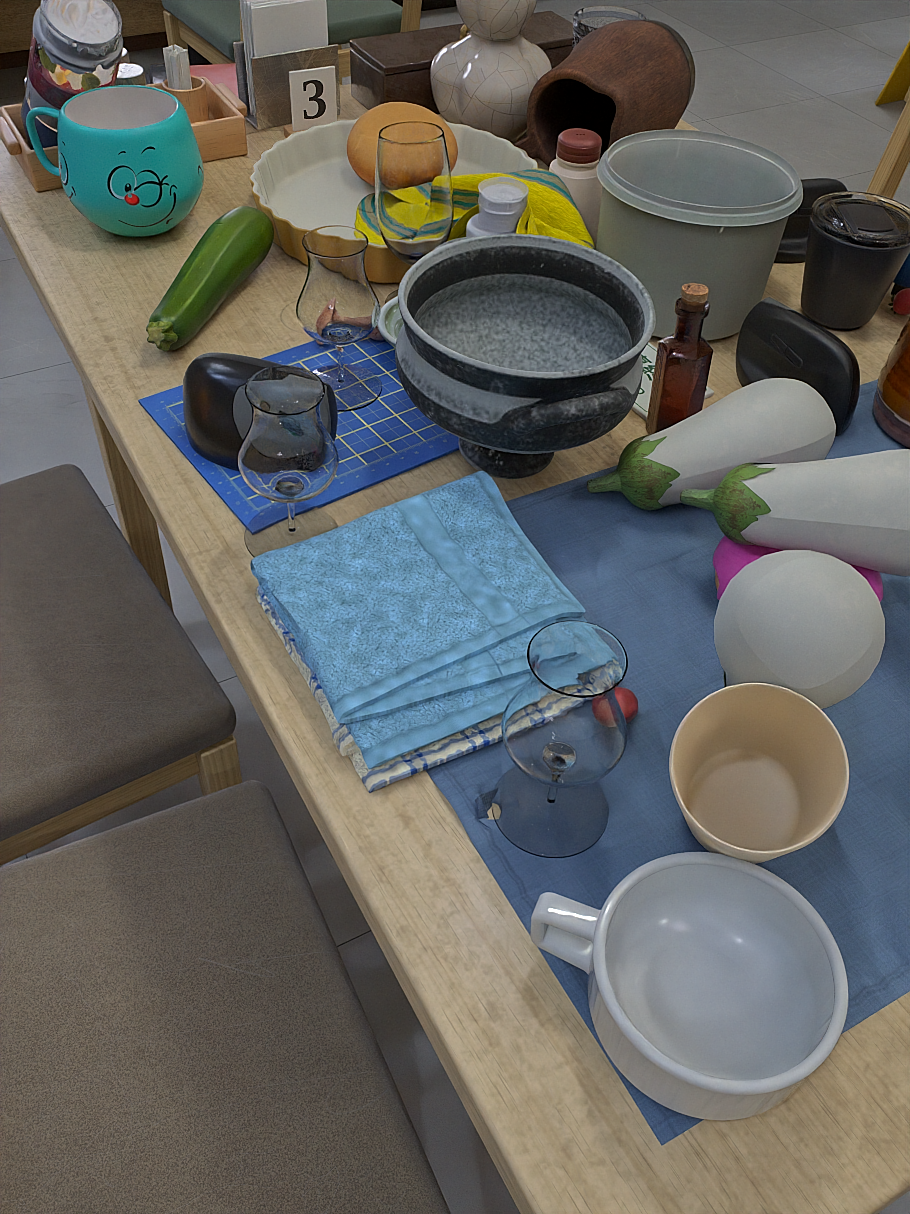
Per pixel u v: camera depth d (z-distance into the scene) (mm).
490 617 636
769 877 497
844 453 811
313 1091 743
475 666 614
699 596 698
